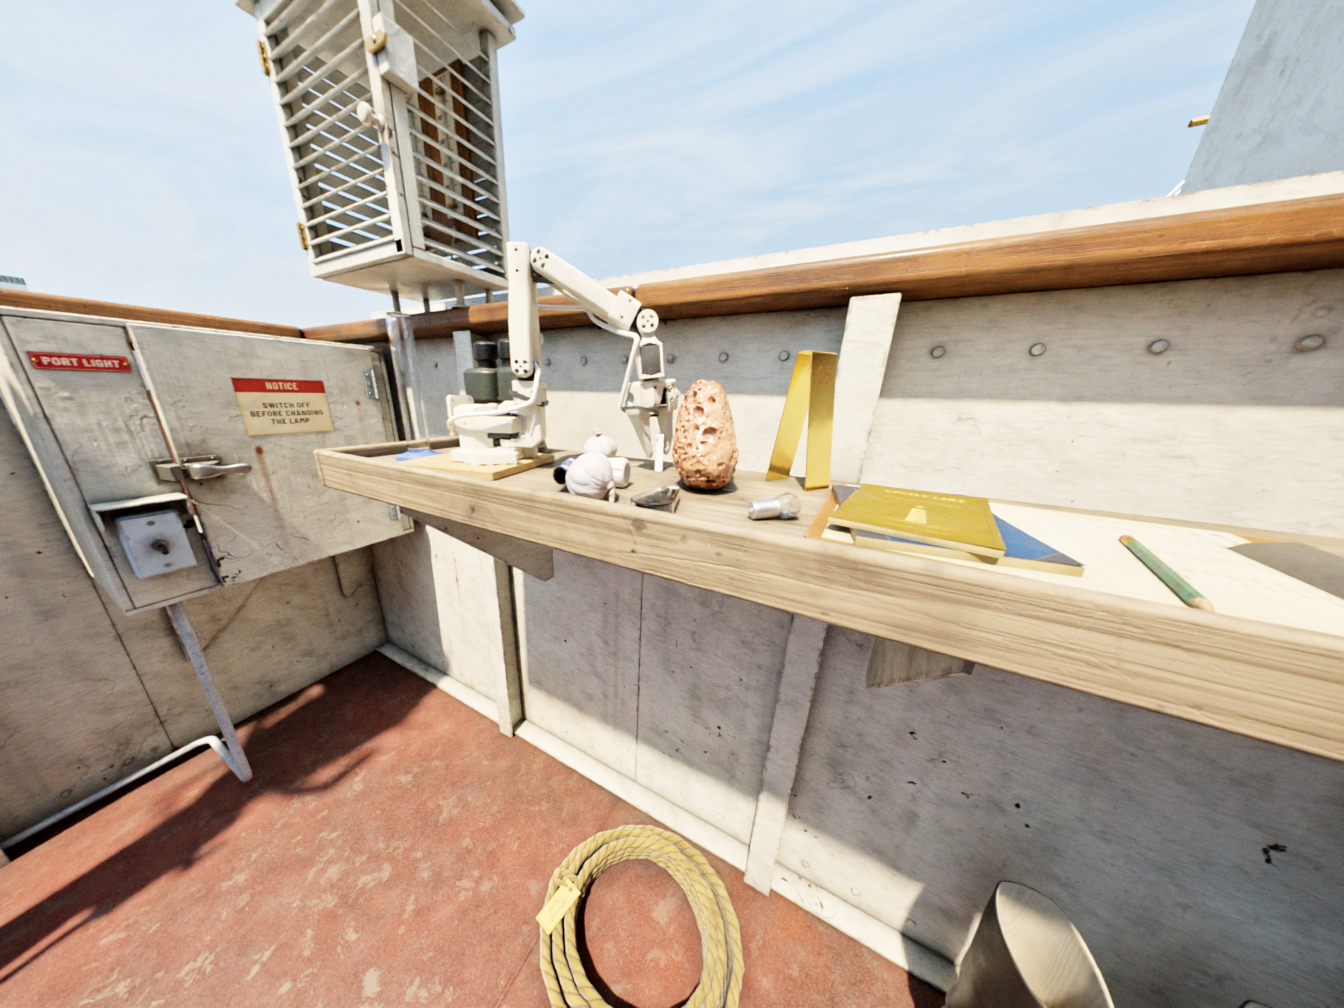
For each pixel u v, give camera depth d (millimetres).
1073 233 343
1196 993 505
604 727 967
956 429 472
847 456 481
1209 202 429
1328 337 332
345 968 648
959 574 196
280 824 859
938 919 658
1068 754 504
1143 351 384
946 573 199
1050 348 414
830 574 227
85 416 596
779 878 777
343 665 1345
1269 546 257
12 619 769
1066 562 224
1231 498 381
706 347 593
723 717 771
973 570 196
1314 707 150
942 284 398
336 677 1298
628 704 900
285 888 750
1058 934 458
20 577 769
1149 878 497
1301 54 874
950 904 640
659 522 277
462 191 753
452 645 1239
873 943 687
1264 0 999
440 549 1121
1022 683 508
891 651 426
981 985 466
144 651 932
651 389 467
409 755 1028
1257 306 345
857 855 703
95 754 893
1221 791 442
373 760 1012
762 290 475
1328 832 409
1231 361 360
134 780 922
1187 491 394
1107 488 422
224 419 718
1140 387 391
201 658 775
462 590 1122
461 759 1020
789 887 763
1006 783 550
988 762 554
